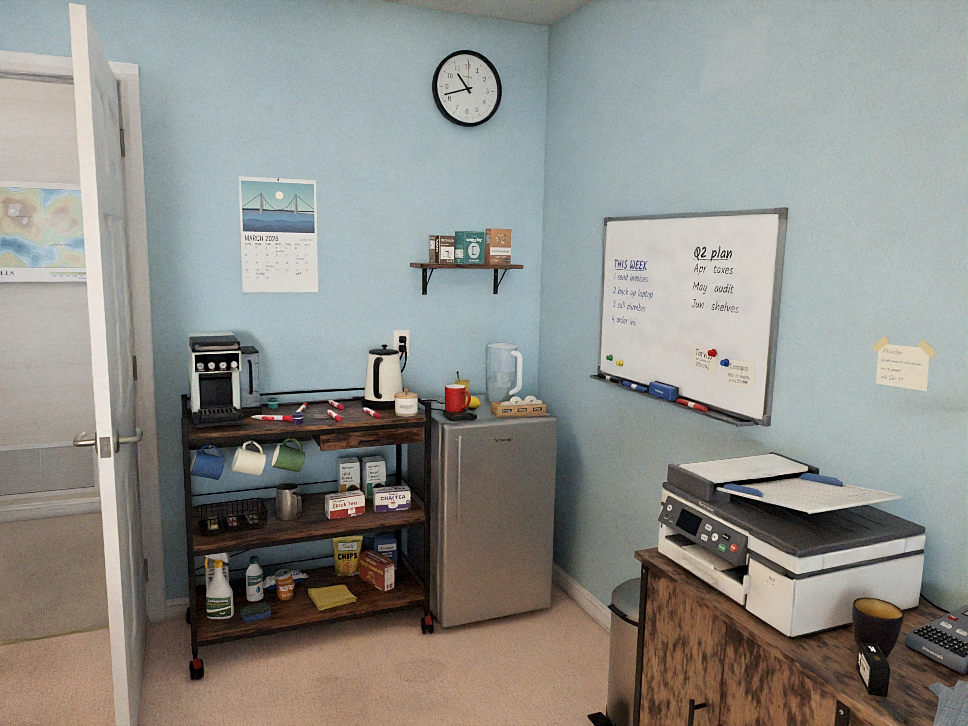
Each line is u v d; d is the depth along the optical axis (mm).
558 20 3053
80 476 3971
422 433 2704
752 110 2047
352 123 2881
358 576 2988
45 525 3813
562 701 2415
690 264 2303
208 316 2783
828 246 1826
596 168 2824
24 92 3610
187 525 2430
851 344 1774
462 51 2964
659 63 2431
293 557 3054
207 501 2885
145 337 2695
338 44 2816
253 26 2692
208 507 2820
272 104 2757
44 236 3713
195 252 2732
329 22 2792
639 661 1866
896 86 1636
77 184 3735
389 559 2900
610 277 2738
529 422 2792
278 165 2798
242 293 2818
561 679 2539
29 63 2434
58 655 2625
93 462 3976
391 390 2822
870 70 1695
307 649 2695
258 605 2668
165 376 2756
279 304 2877
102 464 1876
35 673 2514
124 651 1967
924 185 1584
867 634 1341
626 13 2595
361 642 2750
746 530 1516
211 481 2879
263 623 2604
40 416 3849
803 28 1870
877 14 1672
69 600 3026
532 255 3268
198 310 2766
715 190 2202
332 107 2843
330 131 2853
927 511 1609
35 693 2403
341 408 2790
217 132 2699
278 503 2694
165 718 2290
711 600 1578
